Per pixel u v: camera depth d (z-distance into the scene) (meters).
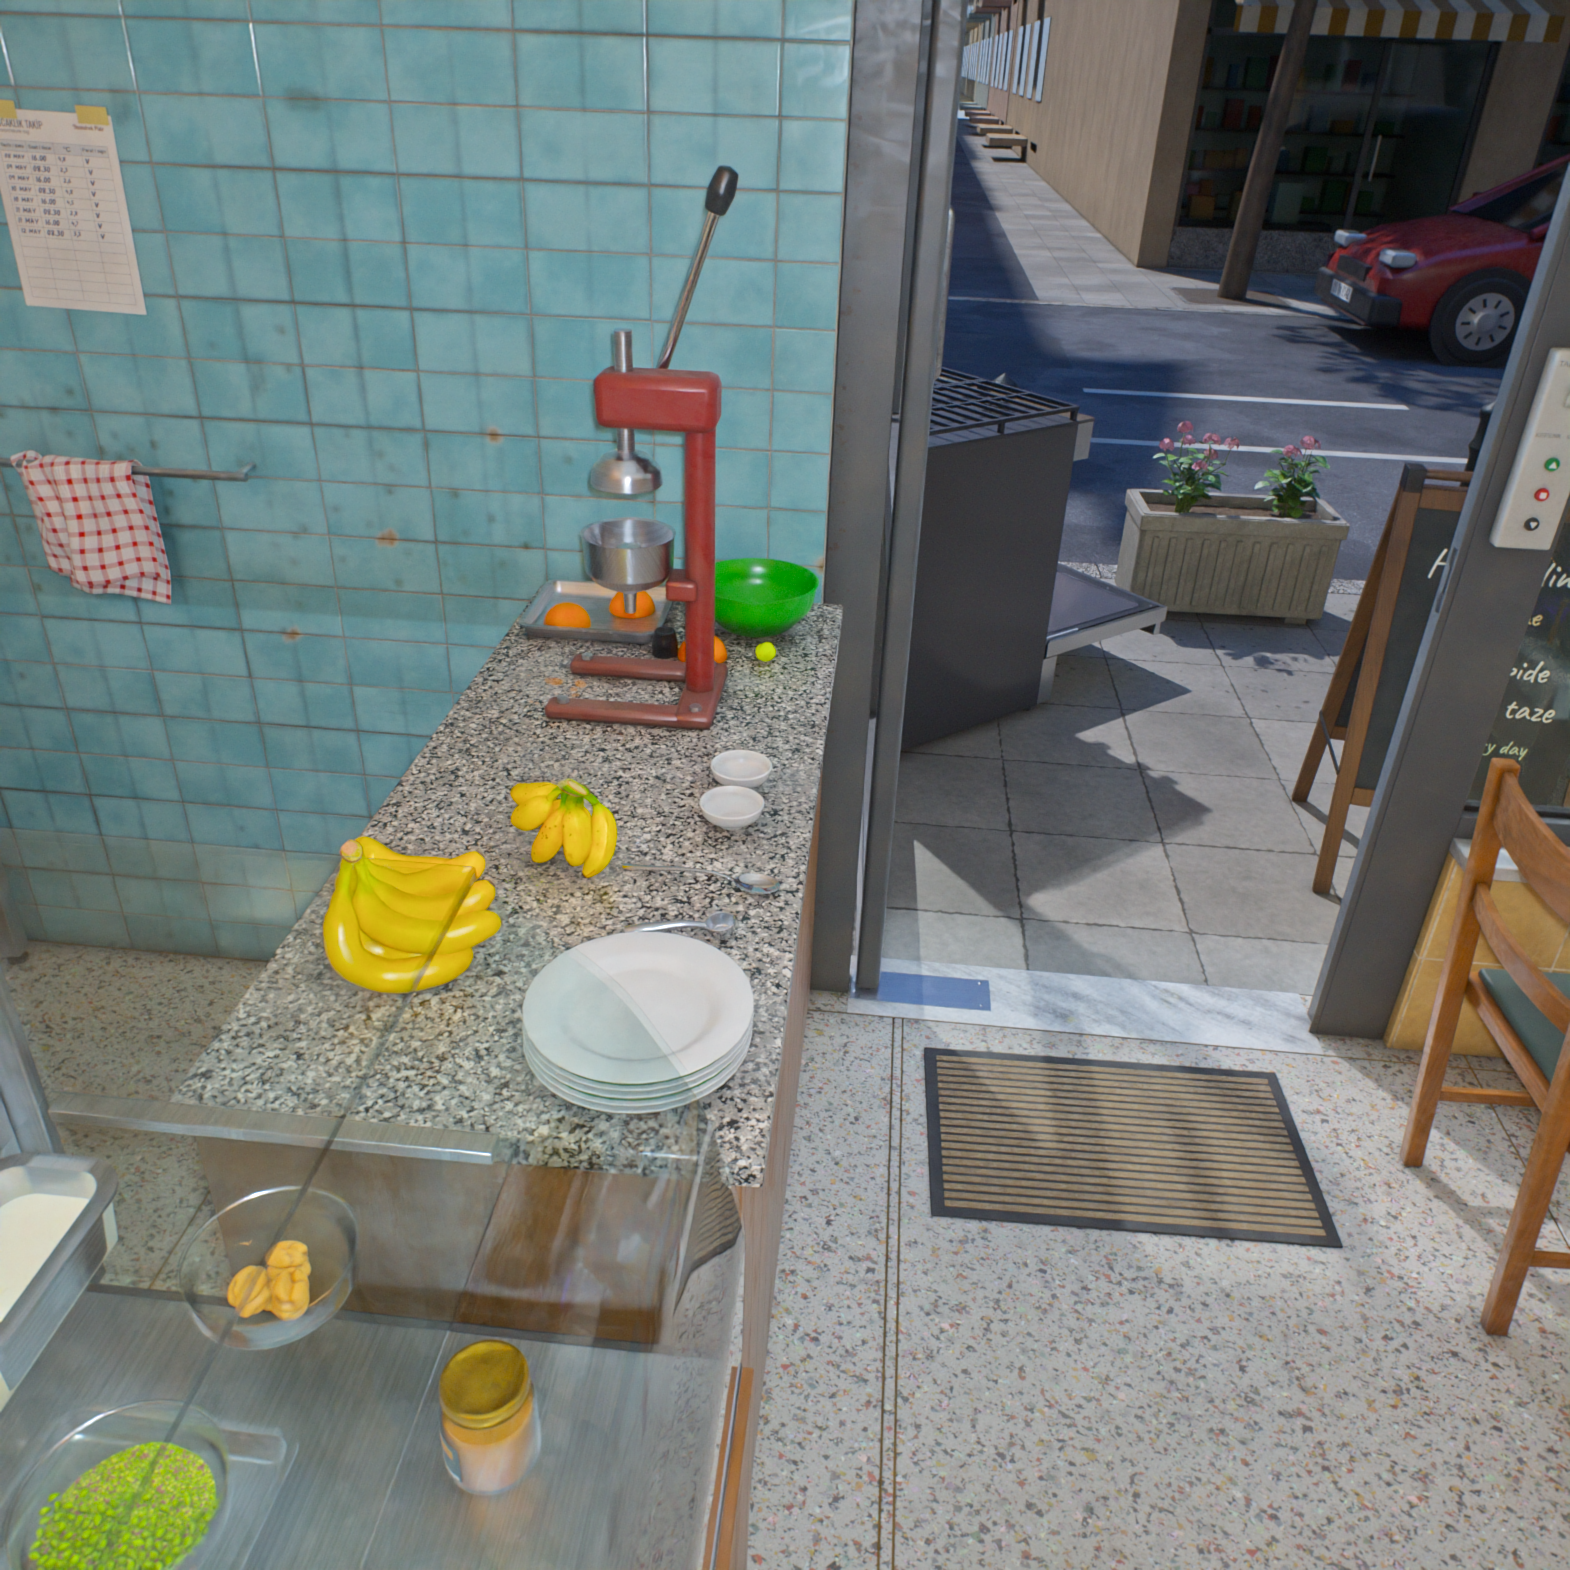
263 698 2.469
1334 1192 2.319
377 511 2.255
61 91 1.965
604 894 1.428
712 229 1.588
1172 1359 2.008
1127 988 2.812
